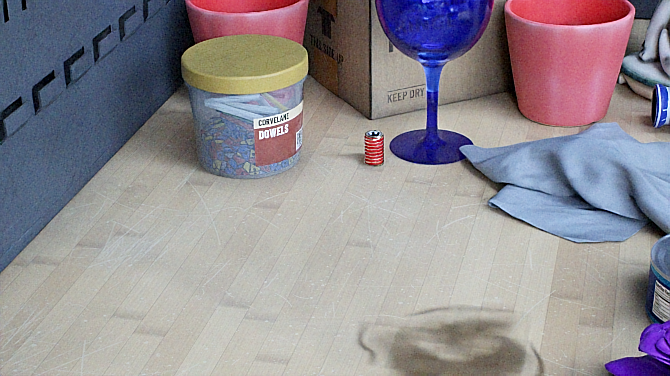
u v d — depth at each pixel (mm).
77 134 956
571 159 924
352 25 1079
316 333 784
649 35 1118
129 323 798
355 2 1064
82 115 962
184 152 1035
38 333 790
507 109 1107
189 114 1109
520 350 760
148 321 800
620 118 1084
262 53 985
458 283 836
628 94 1133
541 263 858
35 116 886
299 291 830
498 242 886
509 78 1137
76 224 923
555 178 942
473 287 831
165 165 1013
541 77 1046
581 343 768
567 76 1037
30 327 796
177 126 1085
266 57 977
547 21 1110
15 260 875
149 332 788
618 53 1044
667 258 785
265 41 1010
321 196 957
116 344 777
